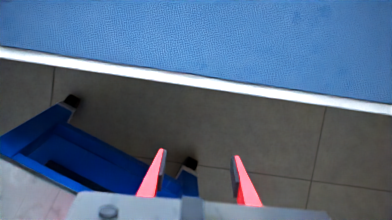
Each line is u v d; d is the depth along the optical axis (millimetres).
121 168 875
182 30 464
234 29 466
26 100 1065
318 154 1115
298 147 1110
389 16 471
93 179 876
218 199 1123
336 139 1111
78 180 844
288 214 157
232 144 1102
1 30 457
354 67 477
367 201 1139
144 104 1078
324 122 1103
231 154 1106
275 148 1108
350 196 1135
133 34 463
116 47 464
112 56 465
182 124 1090
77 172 873
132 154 1096
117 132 1086
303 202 1133
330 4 466
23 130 741
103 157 877
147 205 154
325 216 158
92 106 1074
